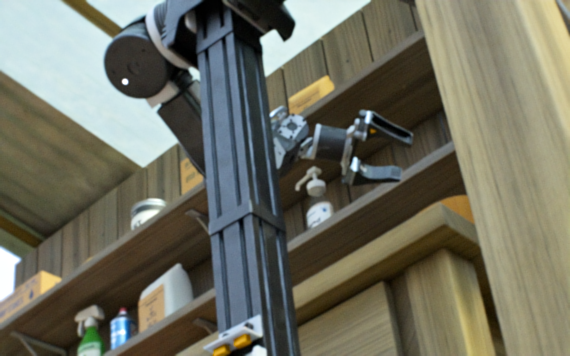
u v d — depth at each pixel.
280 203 1.204
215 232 1.164
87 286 2.690
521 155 0.713
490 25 0.785
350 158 1.741
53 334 2.872
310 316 1.460
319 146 1.700
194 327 2.314
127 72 1.449
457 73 0.790
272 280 1.109
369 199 2.006
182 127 1.484
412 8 2.490
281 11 1.351
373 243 1.385
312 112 2.238
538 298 0.655
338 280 1.403
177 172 2.914
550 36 0.788
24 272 3.313
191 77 1.484
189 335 2.341
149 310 2.475
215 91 1.282
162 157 2.999
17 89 3.001
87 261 2.638
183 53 1.404
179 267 2.519
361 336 1.373
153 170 3.006
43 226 3.446
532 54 0.743
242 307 1.084
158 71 1.436
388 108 2.253
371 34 2.560
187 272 2.684
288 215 2.504
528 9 0.778
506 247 0.690
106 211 3.099
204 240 2.576
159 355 2.404
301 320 1.467
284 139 1.636
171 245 2.579
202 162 1.501
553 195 0.680
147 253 2.596
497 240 0.698
